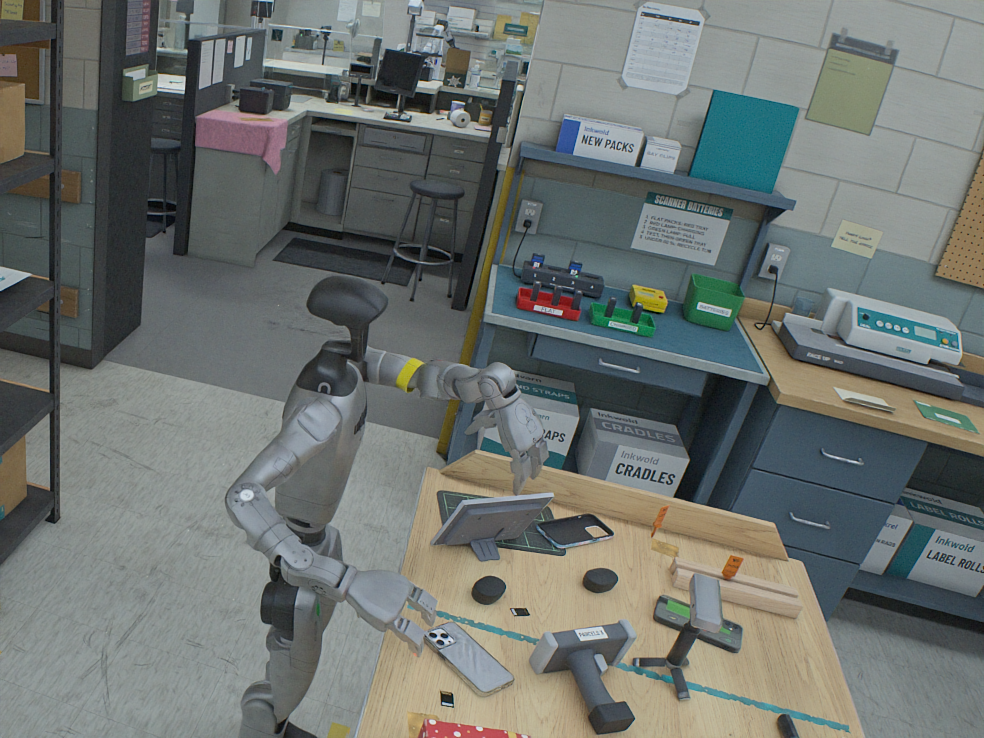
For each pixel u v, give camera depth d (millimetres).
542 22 2686
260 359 4275
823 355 2474
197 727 2260
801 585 1526
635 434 2908
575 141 2683
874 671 2512
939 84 2269
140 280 4389
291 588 1684
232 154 5160
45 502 2923
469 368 1461
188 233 5572
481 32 9506
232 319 4702
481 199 4703
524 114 2848
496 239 3084
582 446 3066
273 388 4007
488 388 1399
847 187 2532
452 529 1535
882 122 2397
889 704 2382
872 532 2392
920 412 2269
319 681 2427
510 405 1400
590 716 1212
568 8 2635
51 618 2591
